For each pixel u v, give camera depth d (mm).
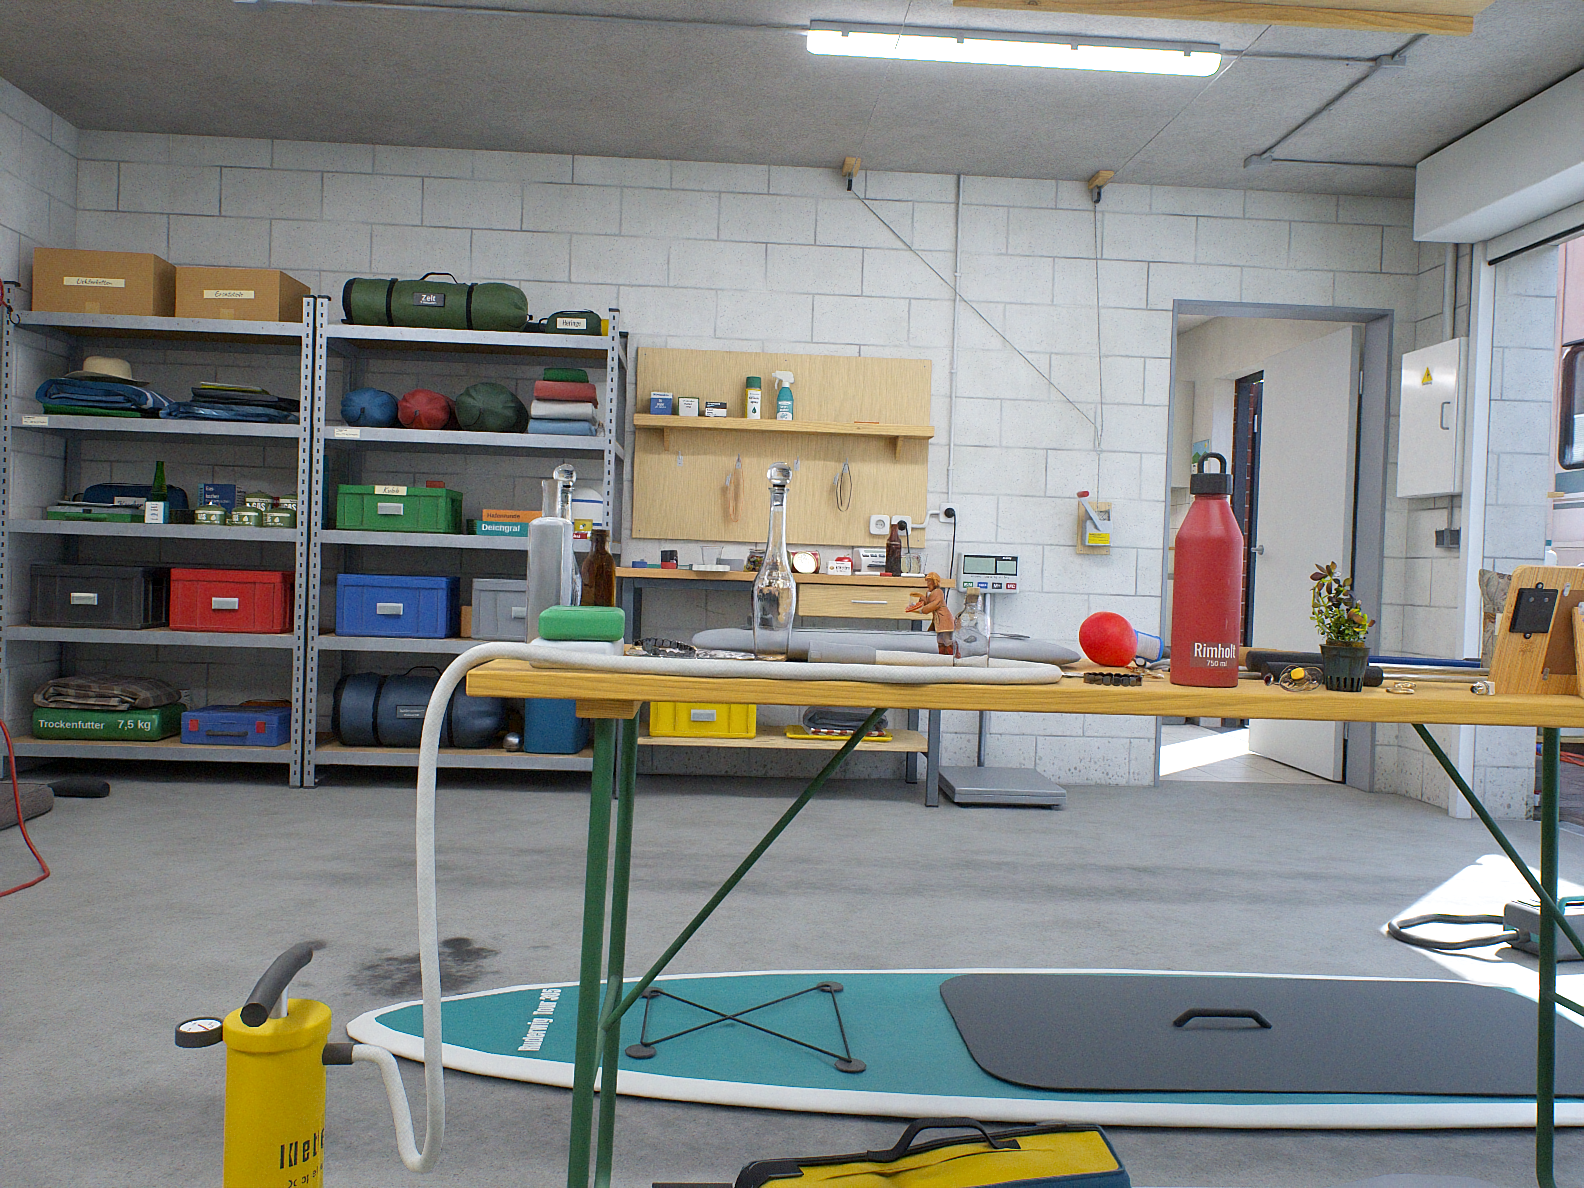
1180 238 5270
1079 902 3387
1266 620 6287
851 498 5196
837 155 5019
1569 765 6405
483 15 3830
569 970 2684
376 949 2780
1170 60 3852
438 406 4677
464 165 5106
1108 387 5265
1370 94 4205
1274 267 5294
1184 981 2647
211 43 4116
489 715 4748
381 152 5087
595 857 1318
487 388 4690
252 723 4663
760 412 5104
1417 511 5267
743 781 5086
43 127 4766
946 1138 1545
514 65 4212
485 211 5114
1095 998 2521
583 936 1326
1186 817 4647
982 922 3161
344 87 4467
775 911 3196
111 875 3319
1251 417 7523
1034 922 3178
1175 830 4400
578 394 4690
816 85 4295
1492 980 2836
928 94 4341
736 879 1542
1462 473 4860
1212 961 2905
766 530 5180
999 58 3842
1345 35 3760
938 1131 1975
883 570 4833
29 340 4719
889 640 1564
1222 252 5281
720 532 5170
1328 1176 1871
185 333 4858
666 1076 2085
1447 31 2643
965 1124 1496
